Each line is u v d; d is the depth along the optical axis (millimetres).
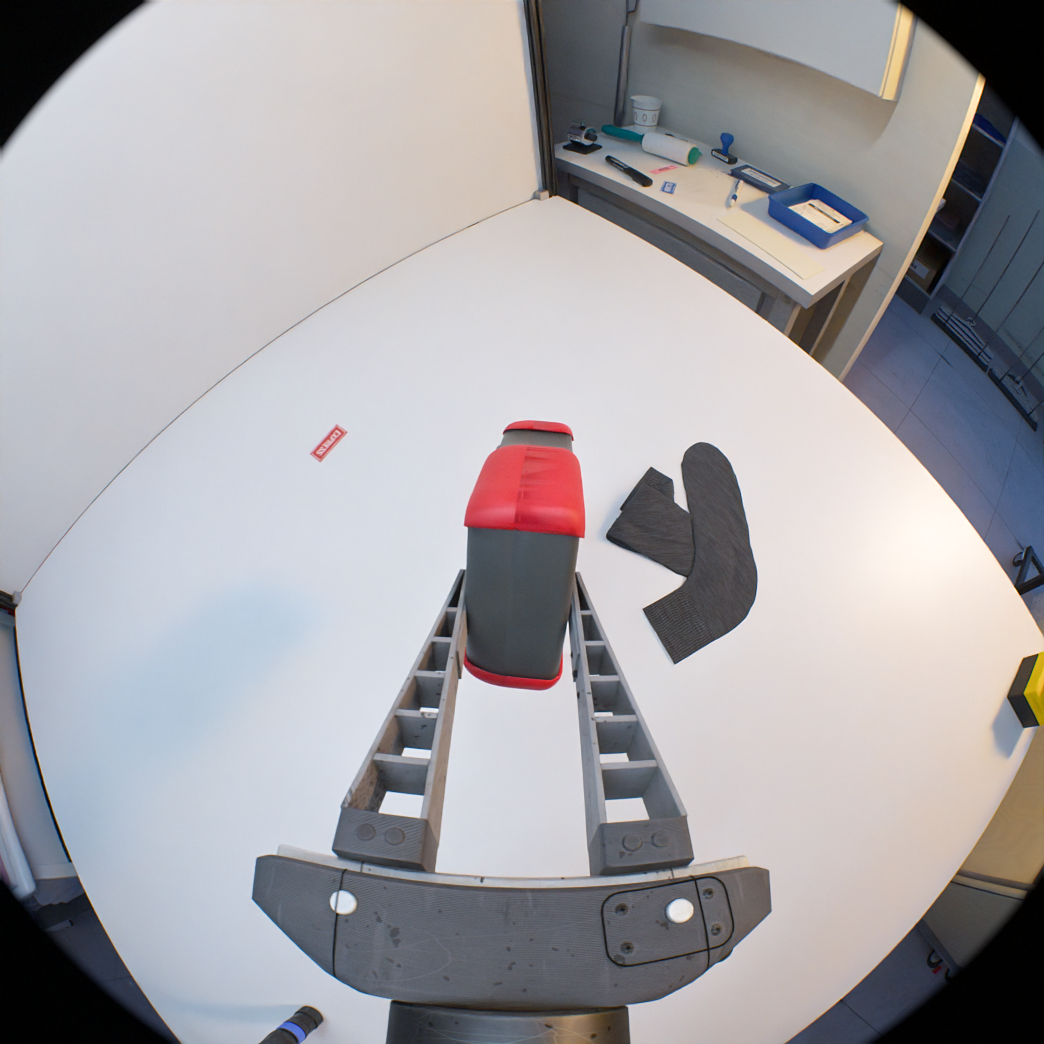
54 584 502
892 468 446
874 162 485
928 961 531
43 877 325
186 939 278
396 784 114
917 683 344
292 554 477
